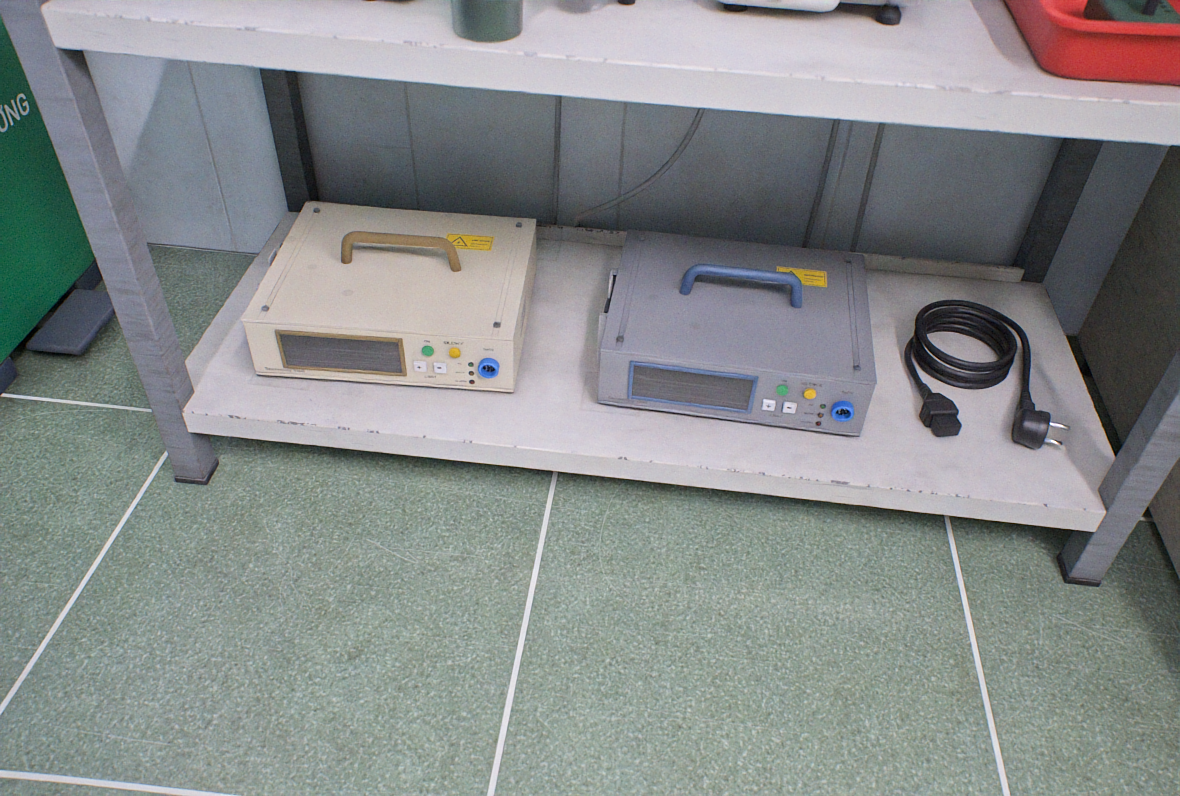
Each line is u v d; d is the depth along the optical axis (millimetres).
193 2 679
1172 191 991
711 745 785
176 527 933
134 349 860
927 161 1085
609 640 854
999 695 830
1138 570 938
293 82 1085
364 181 1186
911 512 982
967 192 1104
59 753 763
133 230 794
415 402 928
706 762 774
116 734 776
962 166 1084
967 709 819
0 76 992
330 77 1101
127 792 742
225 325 1005
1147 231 1032
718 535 949
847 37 679
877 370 990
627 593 893
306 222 1019
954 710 818
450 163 1155
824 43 670
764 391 885
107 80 1137
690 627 868
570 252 1132
